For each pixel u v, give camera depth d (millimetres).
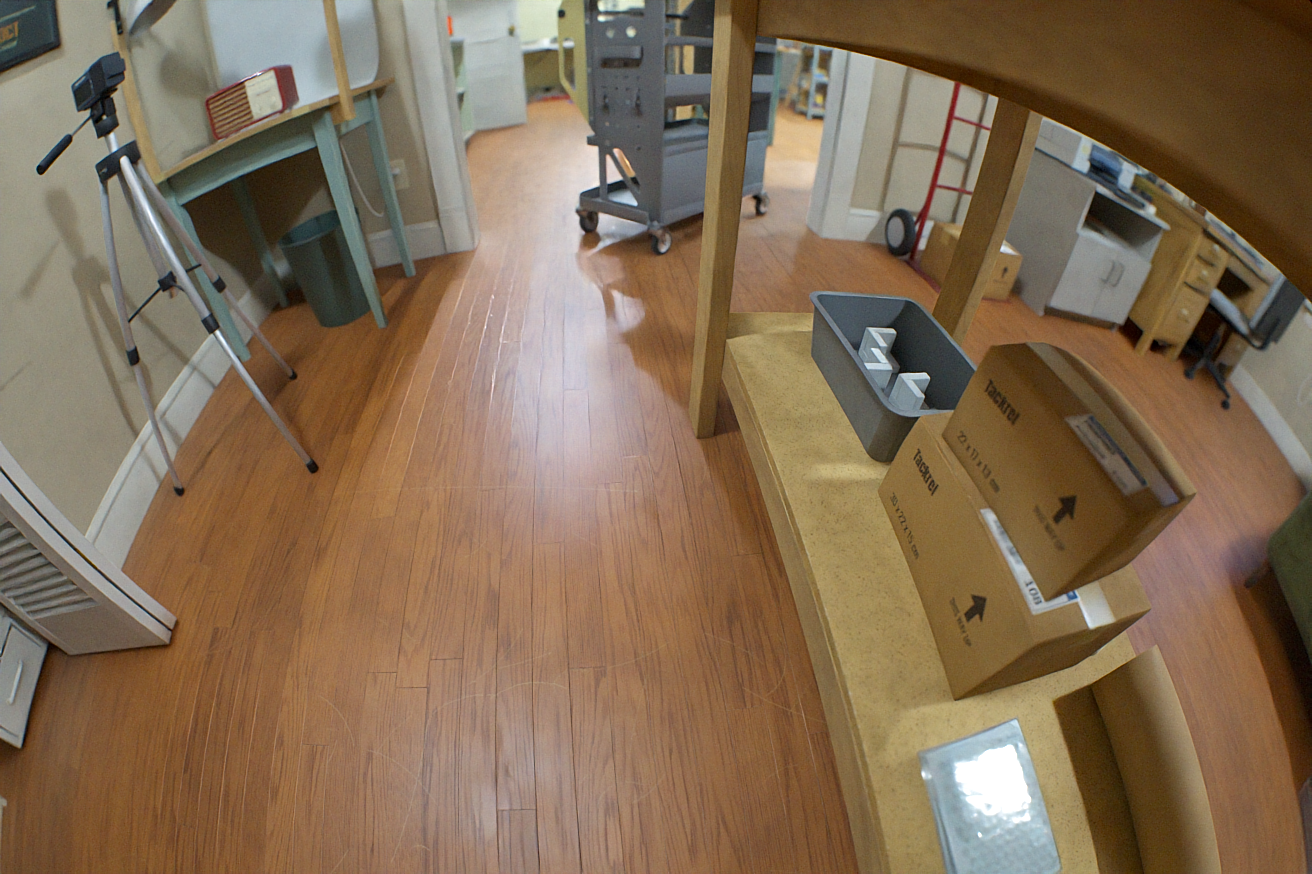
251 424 1113
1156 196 1068
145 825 505
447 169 1402
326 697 698
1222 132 52
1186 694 622
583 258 1574
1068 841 347
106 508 788
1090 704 438
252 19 714
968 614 443
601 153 1411
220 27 679
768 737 677
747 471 981
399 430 1066
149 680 675
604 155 1410
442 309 1394
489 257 1616
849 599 542
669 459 1000
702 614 799
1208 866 204
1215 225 925
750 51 454
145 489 936
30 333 484
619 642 771
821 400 748
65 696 610
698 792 633
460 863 565
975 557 431
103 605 573
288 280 1589
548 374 1171
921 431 520
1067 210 1197
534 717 698
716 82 526
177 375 1063
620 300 1385
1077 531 320
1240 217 191
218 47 737
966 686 441
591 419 1072
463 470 988
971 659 435
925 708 461
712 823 607
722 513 919
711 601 812
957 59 179
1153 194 1080
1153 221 1052
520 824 604
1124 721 366
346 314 1361
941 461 483
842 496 632
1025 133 498
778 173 2367
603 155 1412
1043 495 355
